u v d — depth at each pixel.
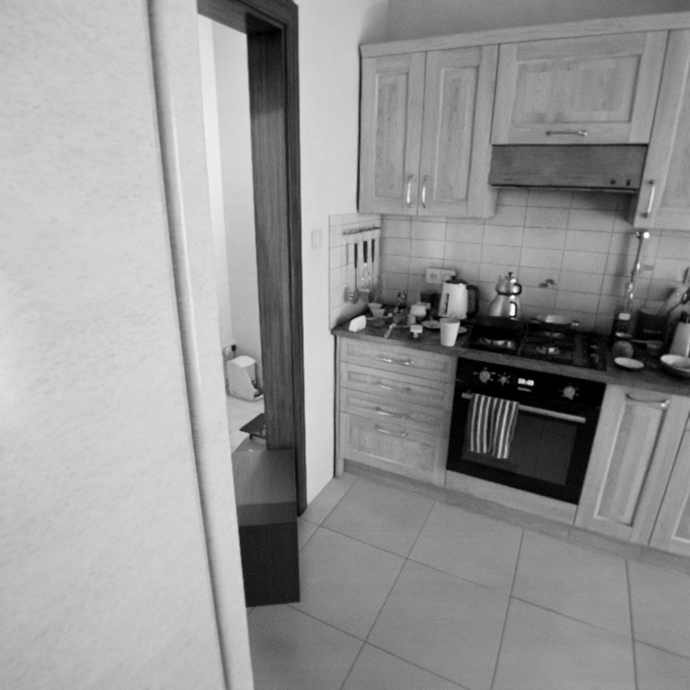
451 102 1.940
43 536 0.338
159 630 0.470
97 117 0.324
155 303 0.400
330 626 1.691
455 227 2.411
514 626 1.694
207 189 0.435
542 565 1.977
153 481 0.431
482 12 2.066
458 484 2.216
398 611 1.756
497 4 2.029
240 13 1.408
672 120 1.613
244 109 3.010
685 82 1.568
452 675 1.516
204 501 0.515
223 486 0.531
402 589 1.856
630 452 1.804
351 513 2.294
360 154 2.192
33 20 0.274
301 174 1.810
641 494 1.833
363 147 2.175
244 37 2.856
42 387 0.321
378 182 2.198
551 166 1.882
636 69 1.622
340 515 2.278
